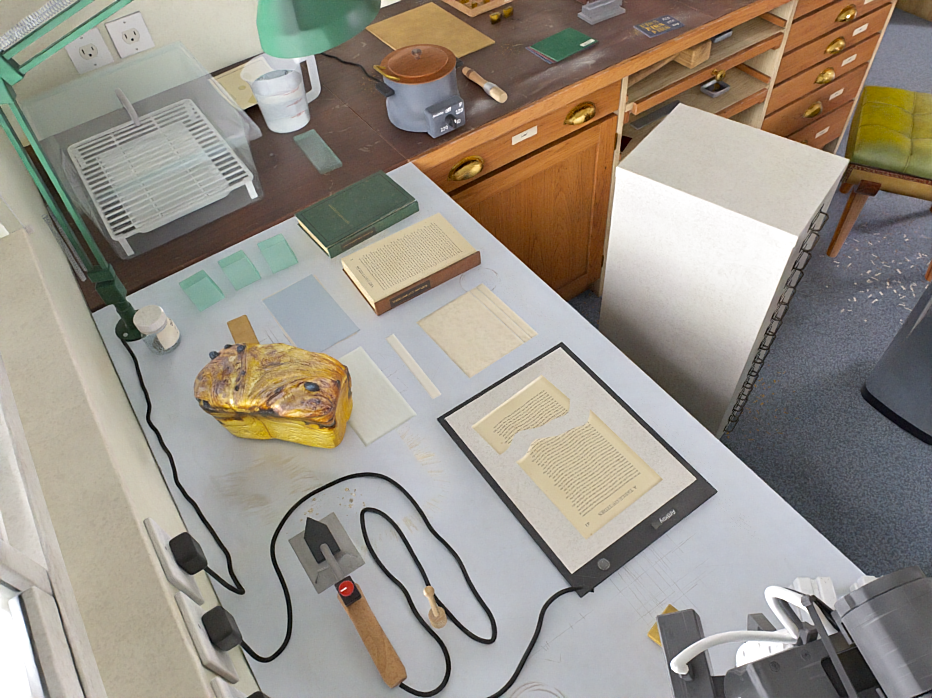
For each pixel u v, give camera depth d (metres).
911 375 1.798
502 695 0.770
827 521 1.773
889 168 2.022
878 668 0.376
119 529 0.613
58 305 0.951
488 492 0.928
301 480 0.958
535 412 0.996
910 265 2.311
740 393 1.776
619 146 1.846
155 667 0.536
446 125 1.432
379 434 0.997
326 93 1.587
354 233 1.241
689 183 1.327
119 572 0.587
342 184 1.368
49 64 1.471
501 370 1.054
